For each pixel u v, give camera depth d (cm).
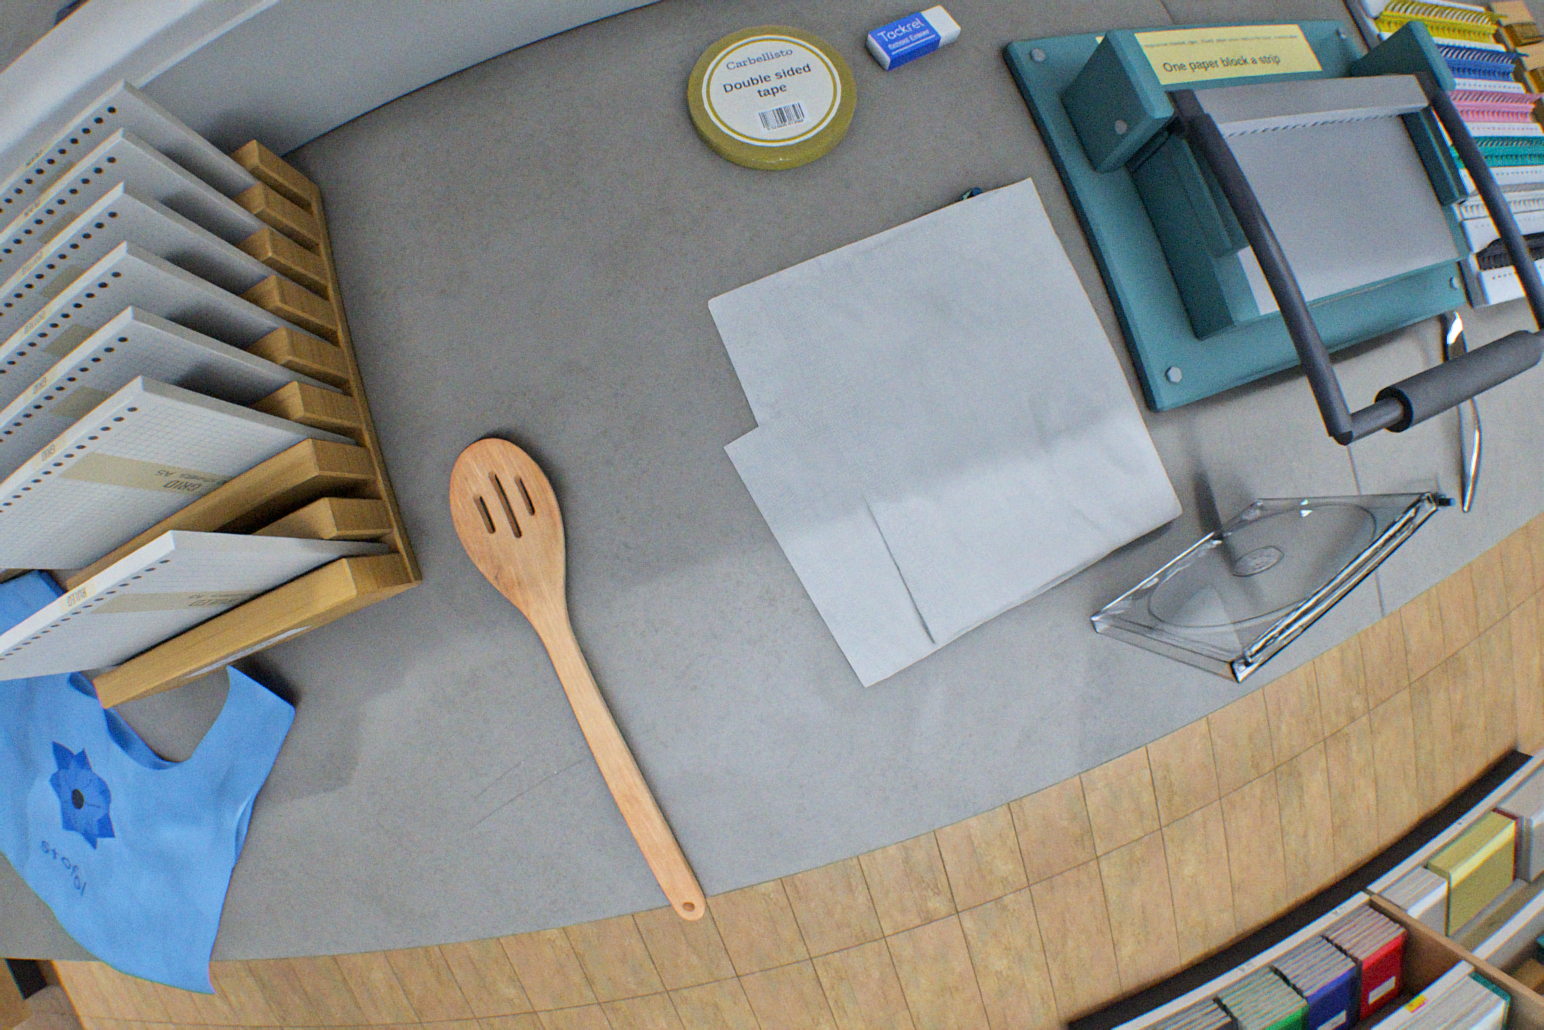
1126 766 122.3
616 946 120.8
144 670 27.1
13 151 23.4
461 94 35.1
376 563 29.9
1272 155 29.7
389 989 119.9
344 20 27.2
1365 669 122.9
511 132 35.0
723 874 33.4
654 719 33.8
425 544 34.1
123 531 27.0
